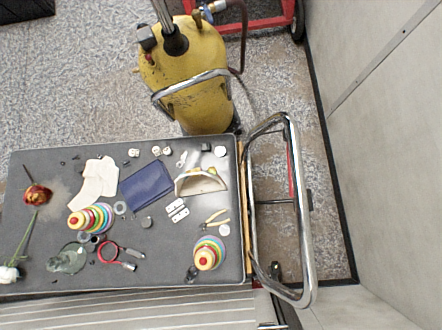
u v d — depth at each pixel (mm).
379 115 877
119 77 1690
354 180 1138
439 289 708
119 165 1001
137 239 932
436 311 733
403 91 741
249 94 1578
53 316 1112
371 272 1089
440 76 609
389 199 882
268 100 1558
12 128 1677
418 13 651
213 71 625
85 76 1716
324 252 1342
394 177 836
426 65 647
